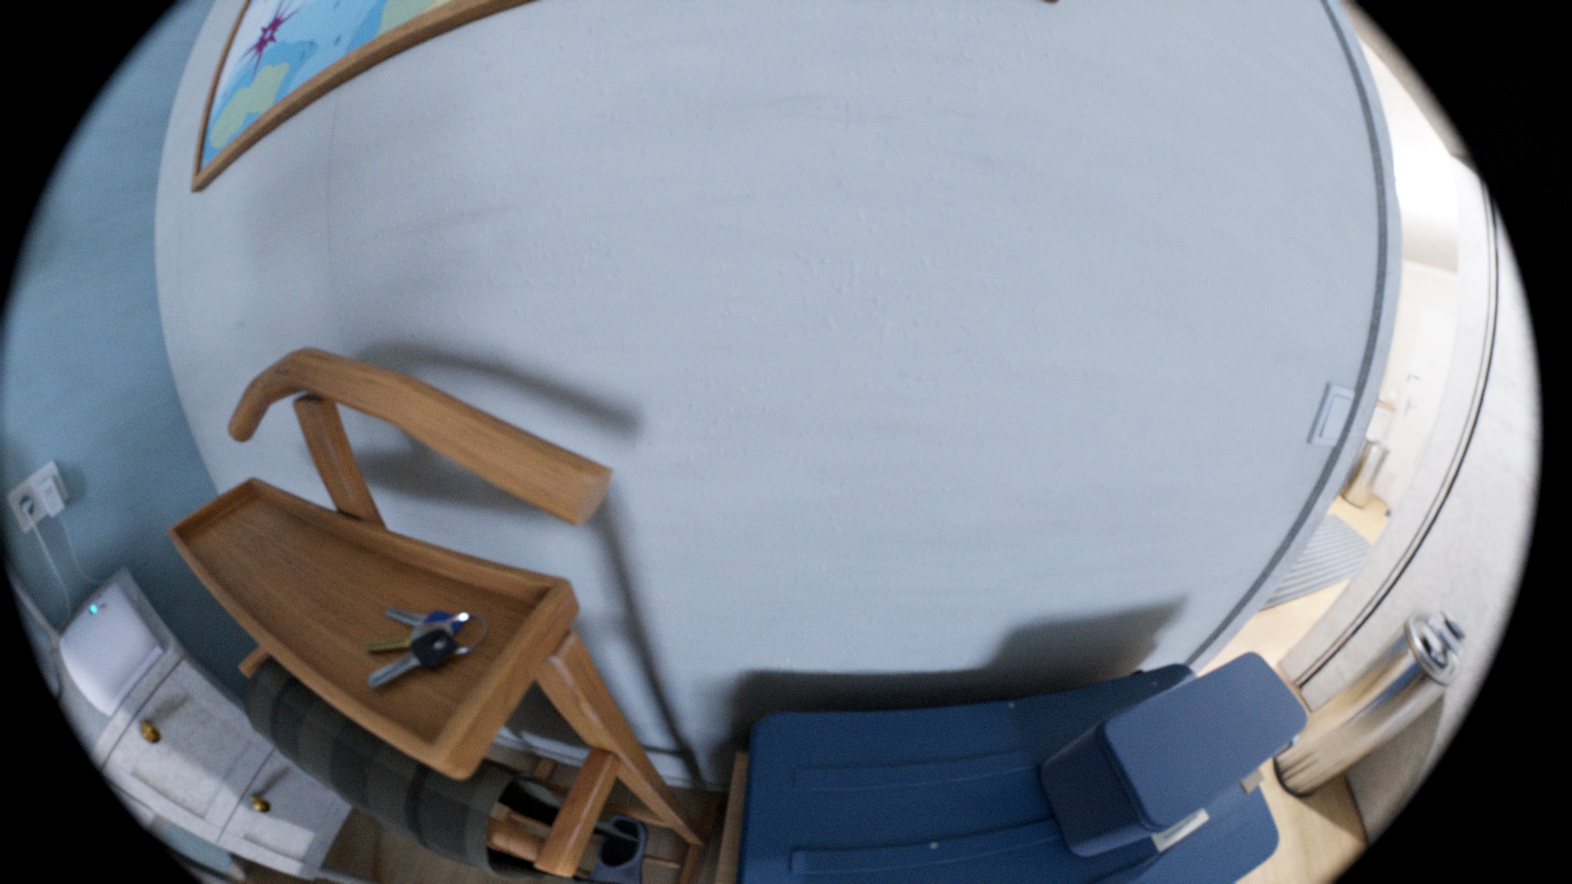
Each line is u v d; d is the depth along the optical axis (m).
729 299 0.259
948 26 0.160
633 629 0.419
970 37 0.162
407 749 0.091
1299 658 0.612
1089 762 0.206
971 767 0.281
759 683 0.451
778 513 0.329
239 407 0.205
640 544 0.357
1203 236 0.197
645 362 0.282
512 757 0.712
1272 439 0.257
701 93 0.199
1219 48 0.106
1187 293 0.219
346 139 0.201
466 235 0.246
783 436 0.299
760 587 0.369
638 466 0.320
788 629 0.395
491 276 0.260
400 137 0.207
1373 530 1.118
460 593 0.195
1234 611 0.363
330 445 0.199
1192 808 0.112
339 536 0.220
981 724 0.329
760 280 0.252
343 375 0.169
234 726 0.191
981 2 0.145
